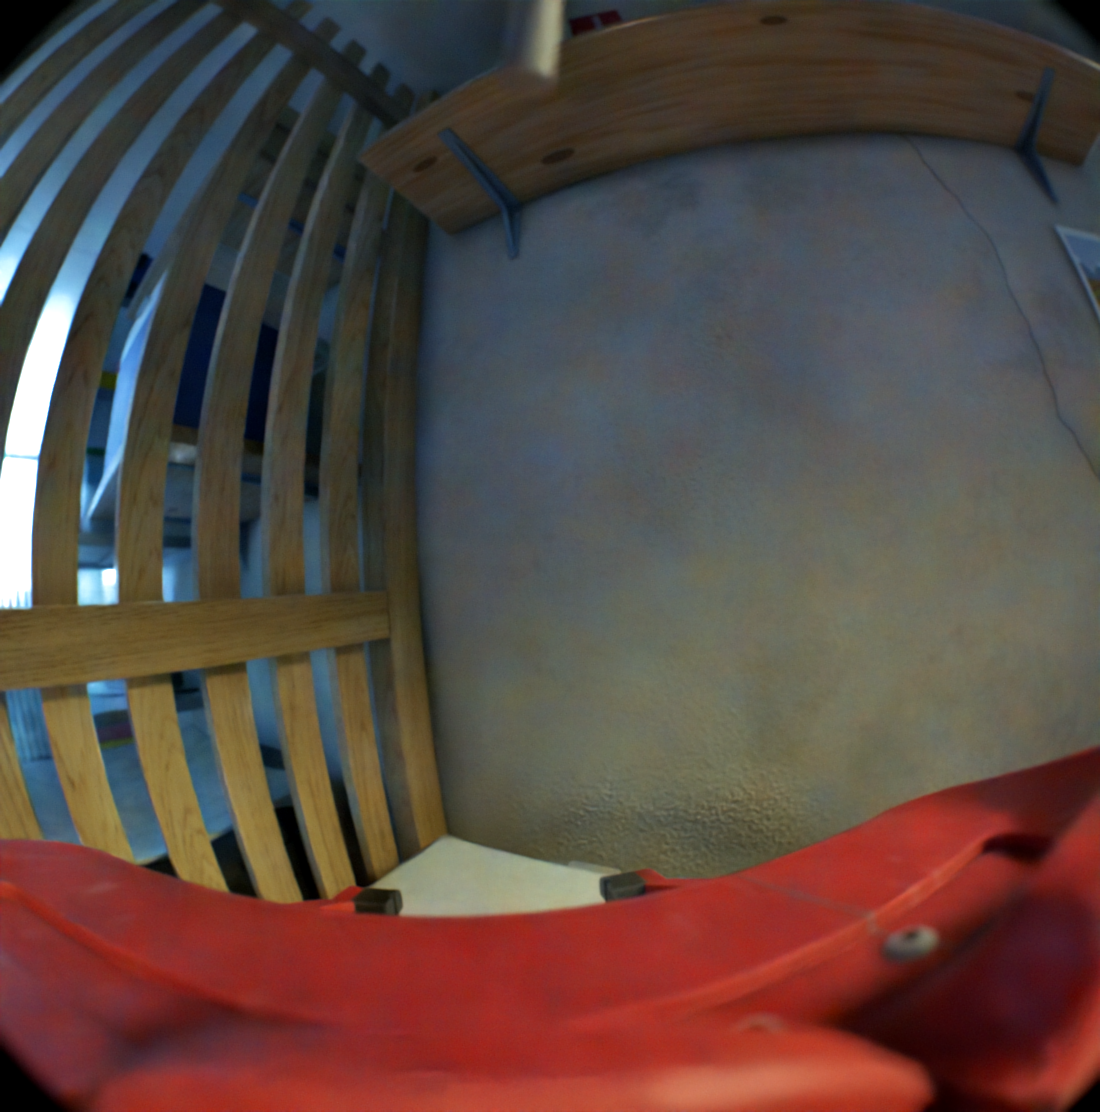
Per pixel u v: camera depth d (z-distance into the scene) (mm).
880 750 339
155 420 271
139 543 262
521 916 54
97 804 182
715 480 422
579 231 486
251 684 816
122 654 223
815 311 370
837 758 361
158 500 279
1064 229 186
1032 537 271
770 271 387
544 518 494
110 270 193
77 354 186
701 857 415
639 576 455
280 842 343
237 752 327
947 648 314
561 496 486
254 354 366
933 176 277
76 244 510
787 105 298
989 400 290
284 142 421
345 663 473
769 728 391
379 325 543
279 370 401
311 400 717
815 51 203
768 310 394
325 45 296
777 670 390
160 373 269
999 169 222
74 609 188
